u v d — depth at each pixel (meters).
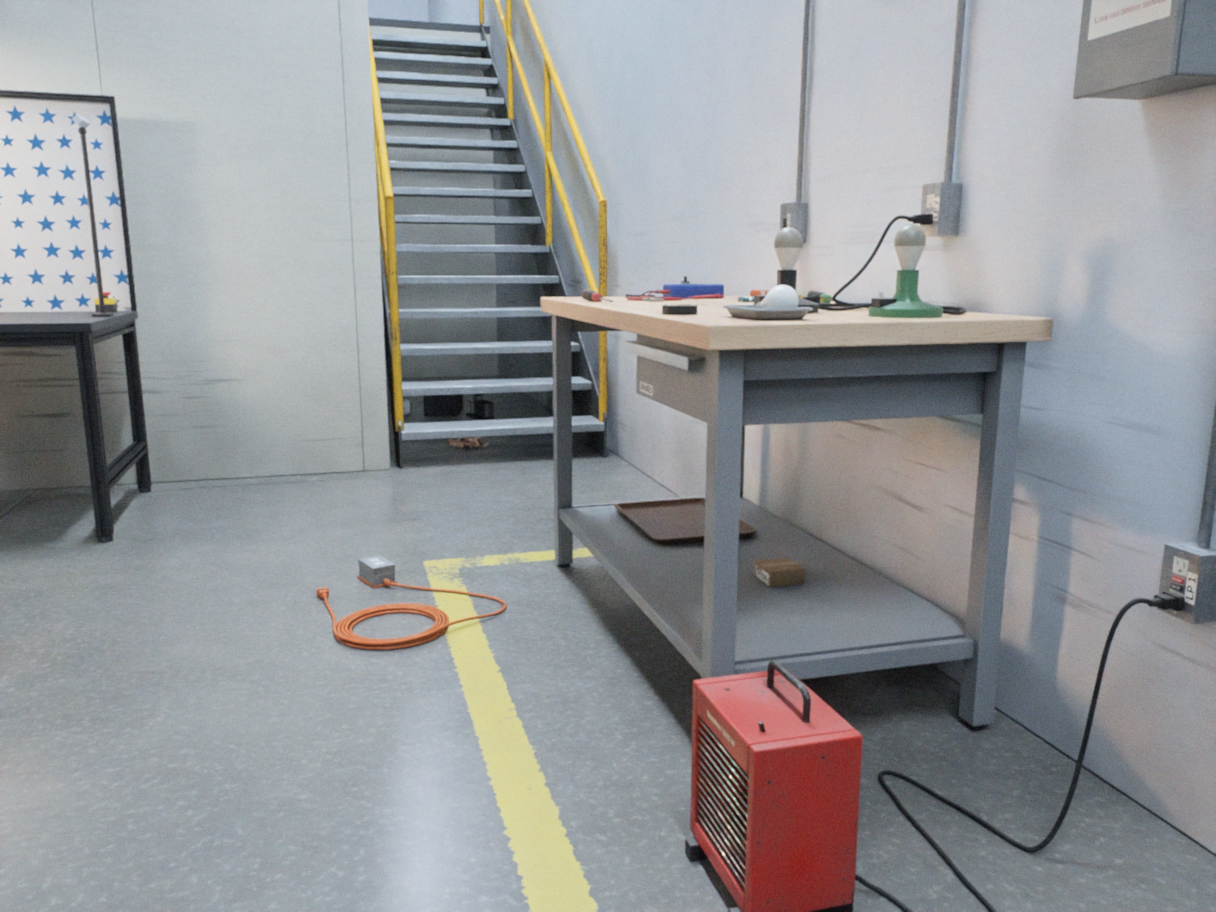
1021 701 2.019
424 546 3.294
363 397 4.420
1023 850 1.598
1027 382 1.947
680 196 3.794
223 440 4.290
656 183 4.061
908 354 1.793
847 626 2.037
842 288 2.133
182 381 4.197
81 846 1.611
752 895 1.363
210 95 4.013
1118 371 1.723
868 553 2.572
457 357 8.203
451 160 7.878
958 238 2.135
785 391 1.782
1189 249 1.571
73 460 4.140
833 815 1.375
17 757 1.900
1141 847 1.610
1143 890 1.501
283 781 1.805
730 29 3.253
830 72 2.632
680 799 1.742
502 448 5.041
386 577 2.894
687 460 3.877
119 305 3.948
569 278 5.638
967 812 1.693
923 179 2.249
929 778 1.817
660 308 2.224
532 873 1.532
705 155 3.523
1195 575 1.528
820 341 1.688
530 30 6.297
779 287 1.773
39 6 3.795
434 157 7.837
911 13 2.263
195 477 4.288
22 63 3.816
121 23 3.879
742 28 3.161
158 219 4.049
